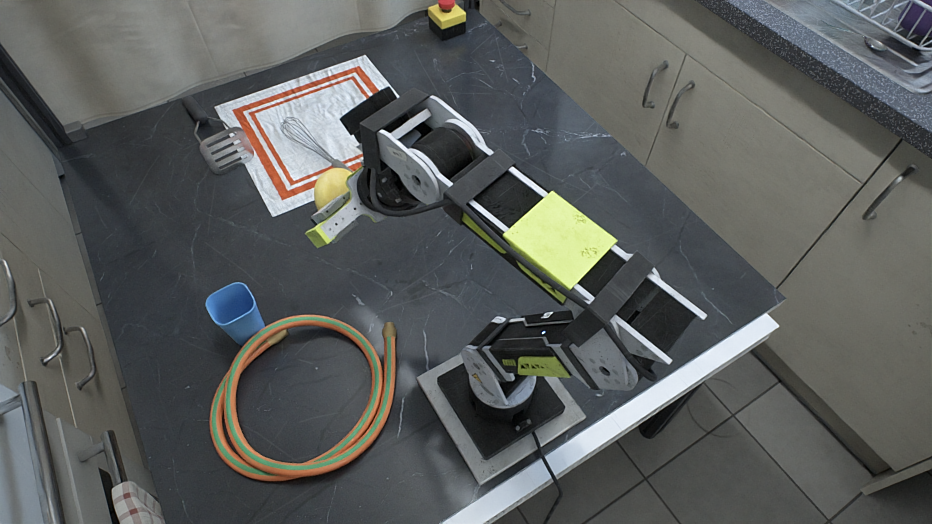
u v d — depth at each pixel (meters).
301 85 1.284
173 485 0.793
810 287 1.353
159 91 1.227
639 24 1.452
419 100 0.553
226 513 0.773
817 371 1.451
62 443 0.979
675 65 1.410
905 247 1.112
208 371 0.890
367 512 0.776
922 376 1.203
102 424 1.253
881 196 1.062
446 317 0.950
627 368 0.492
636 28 1.467
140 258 1.011
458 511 0.782
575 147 1.183
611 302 0.455
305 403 0.863
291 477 0.789
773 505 1.475
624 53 1.545
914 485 1.507
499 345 0.669
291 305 0.960
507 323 0.728
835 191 1.188
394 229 1.055
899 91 1.008
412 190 0.550
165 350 0.910
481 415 0.825
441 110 0.550
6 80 1.029
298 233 1.046
